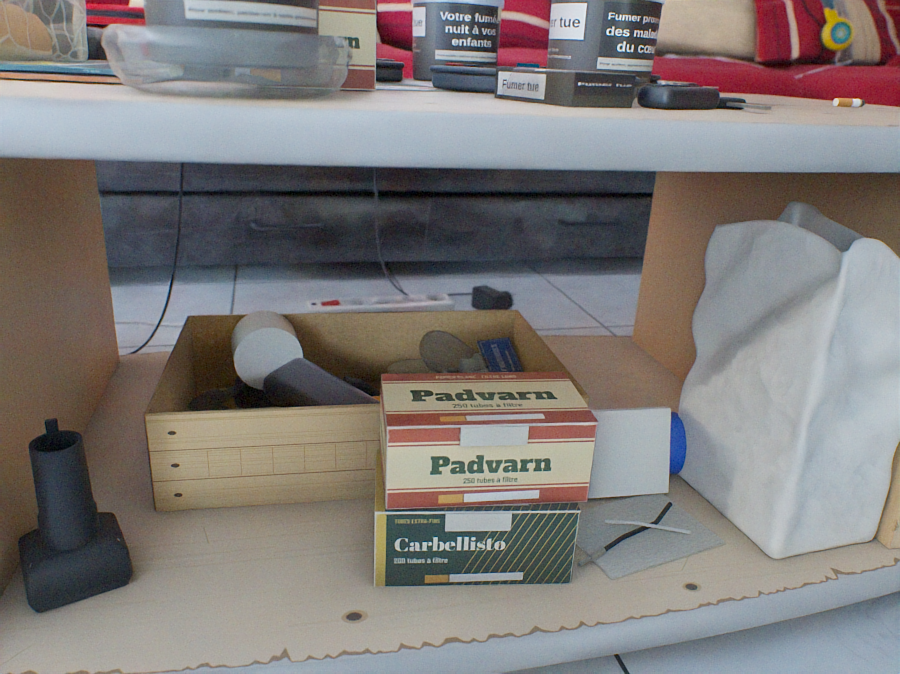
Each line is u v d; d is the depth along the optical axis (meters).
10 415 0.550
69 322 0.710
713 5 1.762
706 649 0.580
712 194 0.859
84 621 0.504
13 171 0.575
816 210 0.641
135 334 1.150
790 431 0.579
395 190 1.390
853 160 0.430
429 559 0.544
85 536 0.515
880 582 0.594
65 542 0.507
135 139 0.343
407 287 1.452
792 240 0.556
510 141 0.374
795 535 0.597
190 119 0.344
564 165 0.387
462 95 0.556
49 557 0.502
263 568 0.564
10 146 0.338
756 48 1.750
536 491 0.538
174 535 0.597
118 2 1.542
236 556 0.576
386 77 0.745
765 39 1.740
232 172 1.300
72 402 0.710
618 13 0.627
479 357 0.870
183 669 0.469
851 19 1.778
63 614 0.509
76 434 0.510
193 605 0.523
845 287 0.521
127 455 0.709
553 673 0.550
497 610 0.533
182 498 0.625
